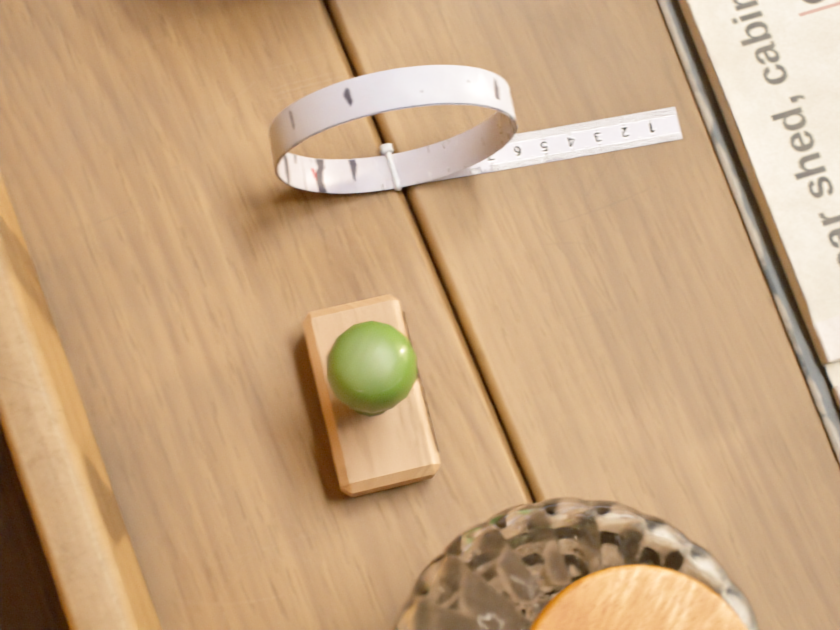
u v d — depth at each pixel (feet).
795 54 1.806
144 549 1.690
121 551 1.551
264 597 1.680
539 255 1.786
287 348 1.751
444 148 1.790
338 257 1.780
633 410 1.742
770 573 1.699
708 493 1.720
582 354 1.757
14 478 3.130
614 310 1.771
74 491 1.476
